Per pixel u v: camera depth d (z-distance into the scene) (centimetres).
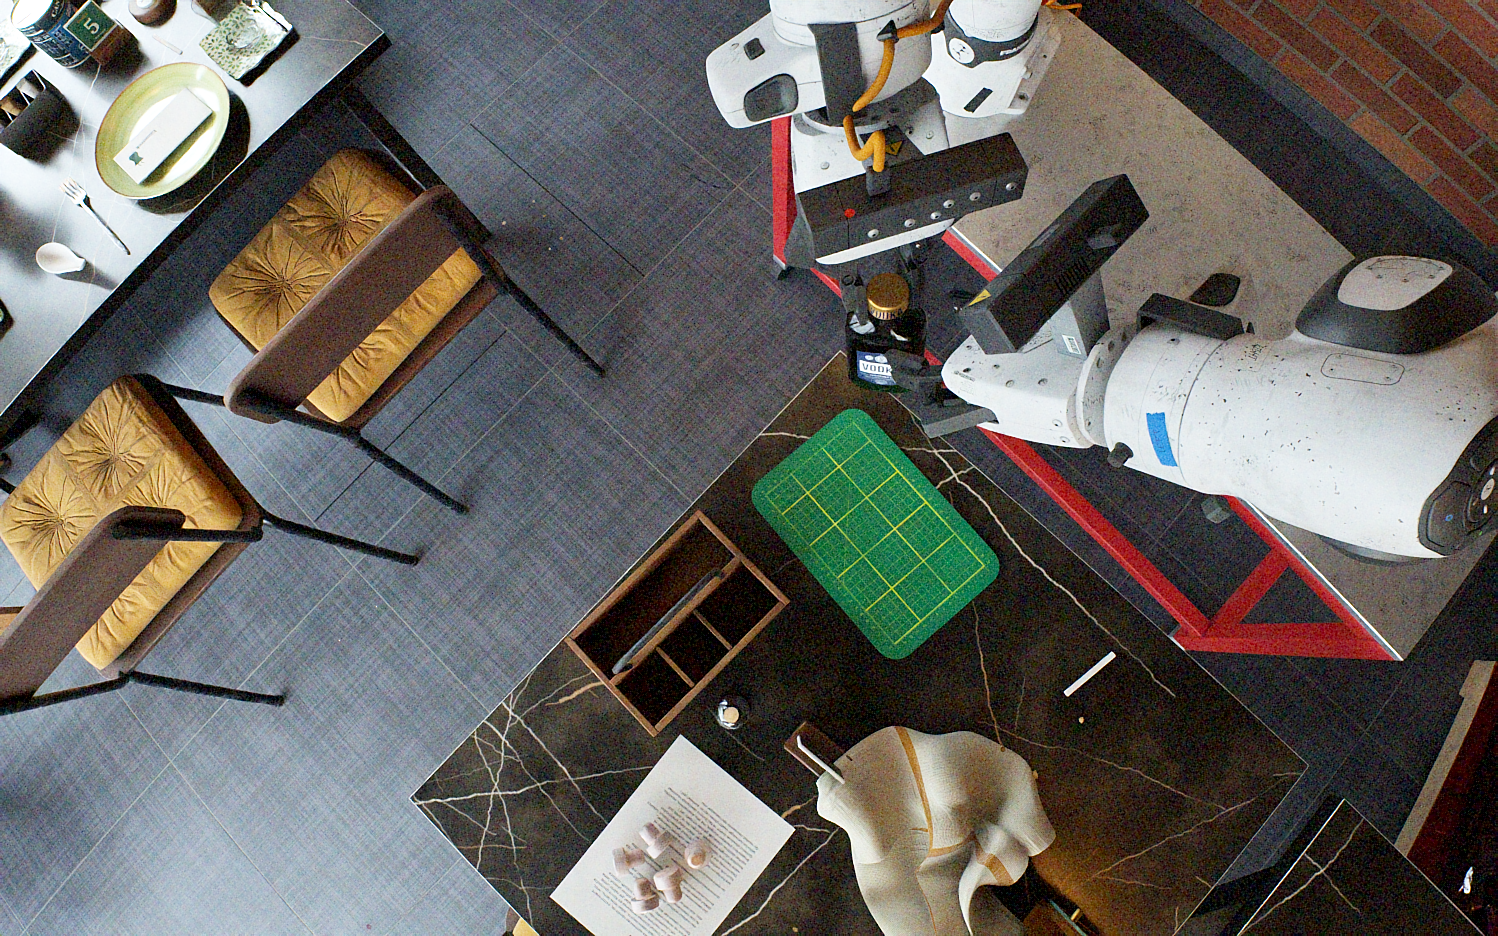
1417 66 153.0
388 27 200.6
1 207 112.2
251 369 96.6
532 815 93.0
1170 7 189.7
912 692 94.1
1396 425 32.5
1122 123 110.9
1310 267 105.9
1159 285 106.2
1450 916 85.8
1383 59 157.9
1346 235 180.1
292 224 136.2
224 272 135.2
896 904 88.0
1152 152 109.9
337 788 165.5
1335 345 37.5
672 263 184.7
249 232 191.0
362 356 131.3
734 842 91.6
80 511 128.4
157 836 164.6
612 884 91.2
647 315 182.6
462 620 171.3
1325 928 86.7
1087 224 43.4
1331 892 87.4
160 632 127.9
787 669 95.1
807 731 91.6
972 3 94.0
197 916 161.1
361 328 110.4
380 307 110.3
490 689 168.4
